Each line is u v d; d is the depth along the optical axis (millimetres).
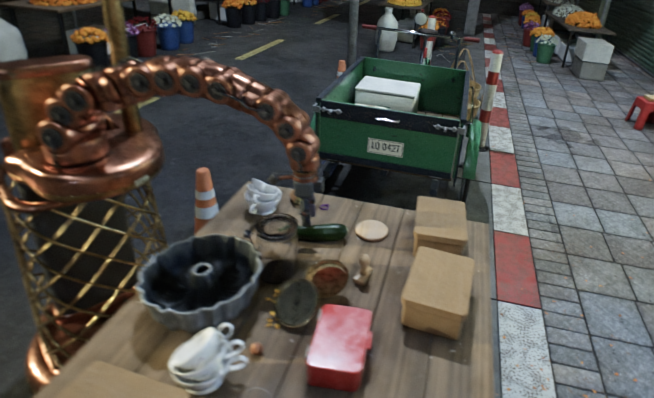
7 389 1553
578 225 2854
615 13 9159
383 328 1010
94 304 1648
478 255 1281
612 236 2775
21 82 1263
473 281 1179
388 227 1367
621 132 4490
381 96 2958
